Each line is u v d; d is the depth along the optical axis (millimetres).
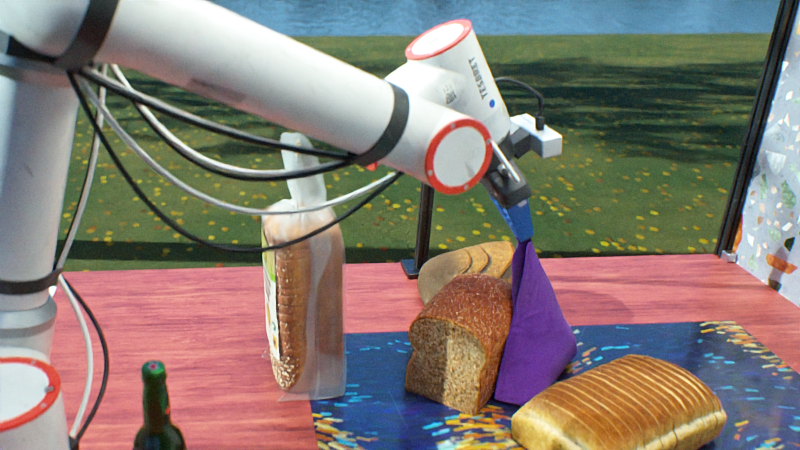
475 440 946
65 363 1110
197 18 605
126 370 1093
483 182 959
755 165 1355
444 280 1210
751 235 1370
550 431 887
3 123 708
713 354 1125
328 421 981
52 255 791
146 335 1181
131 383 1063
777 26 1269
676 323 1207
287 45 655
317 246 948
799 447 933
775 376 1072
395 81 845
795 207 1262
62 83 705
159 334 1183
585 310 1251
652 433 863
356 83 688
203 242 759
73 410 1007
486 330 960
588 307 1260
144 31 586
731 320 1216
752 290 1314
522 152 927
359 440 947
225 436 958
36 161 725
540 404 908
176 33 597
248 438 954
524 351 1014
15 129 709
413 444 940
